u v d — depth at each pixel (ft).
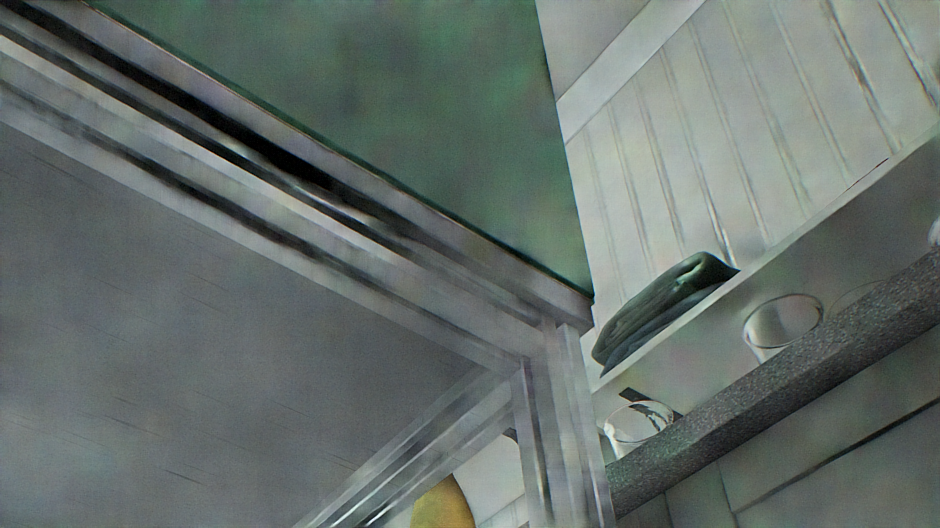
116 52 2.079
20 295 2.628
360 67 2.615
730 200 6.635
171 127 2.154
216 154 2.209
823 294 5.408
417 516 5.037
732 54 7.083
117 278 2.578
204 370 2.865
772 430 3.378
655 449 3.622
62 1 2.054
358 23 2.726
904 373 3.041
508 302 2.585
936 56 5.646
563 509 2.330
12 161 2.291
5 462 3.227
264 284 2.594
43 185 2.343
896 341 3.080
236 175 2.171
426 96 2.755
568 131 8.478
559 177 3.005
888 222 5.019
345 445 3.155
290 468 3.255
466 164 2.700
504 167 2.824
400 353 2.808
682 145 7.223
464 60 3.010
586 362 7.362
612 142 7.956
